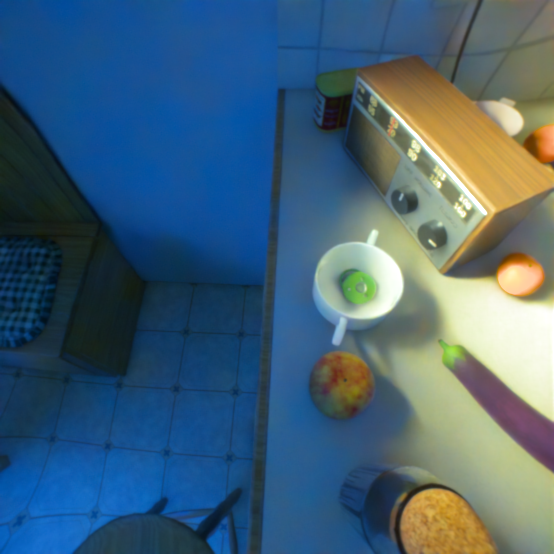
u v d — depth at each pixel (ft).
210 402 4.210
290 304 1.524
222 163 2.833
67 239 3.516
